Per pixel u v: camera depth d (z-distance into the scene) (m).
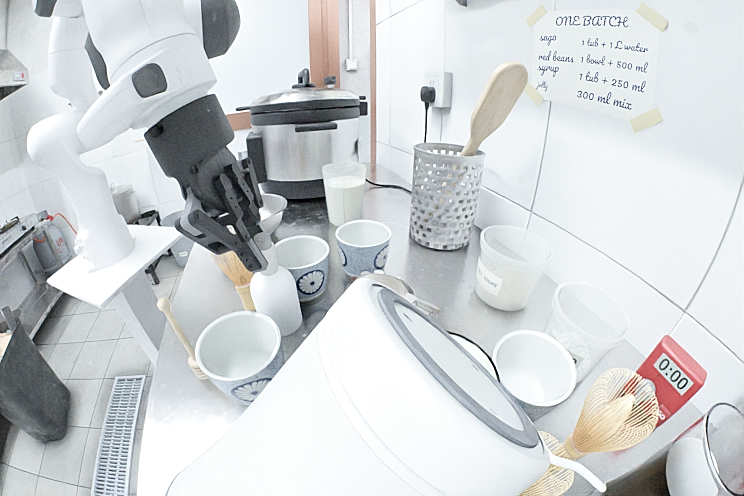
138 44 0.124
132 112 0.125
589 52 0.234
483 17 0.391
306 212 0.630
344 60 1.808
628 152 0.229
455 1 0.440
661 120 0.171
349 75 1.876
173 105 0.165
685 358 0.121
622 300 0.261
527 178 0.412
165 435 0.177
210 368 0.215
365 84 1.946
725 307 0.111
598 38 0.212
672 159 0.171
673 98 0.148
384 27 0.759
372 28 0.841
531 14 0.296
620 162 0.244
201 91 0.183
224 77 1.471
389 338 0.062
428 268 0.428
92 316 1.259
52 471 0.377
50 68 0.256
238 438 0.081
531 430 0.068
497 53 0.395
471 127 0.348
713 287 0.129
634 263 0.242
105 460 0.555
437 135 0.645
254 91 1.584
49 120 0.300
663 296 0.199
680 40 0.108
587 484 0.119
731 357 0.090
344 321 0.075
